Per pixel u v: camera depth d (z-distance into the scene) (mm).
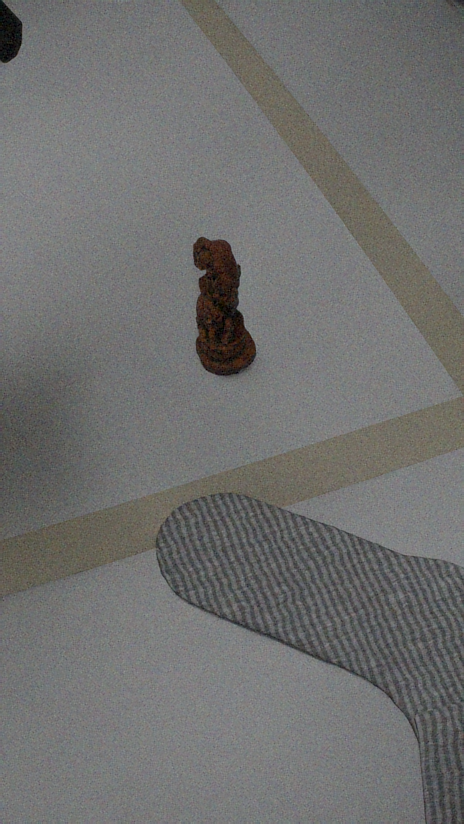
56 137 802
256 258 683
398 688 460
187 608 501
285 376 606
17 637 493
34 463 569
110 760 447
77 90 853
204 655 482
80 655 485
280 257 682
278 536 523
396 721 453
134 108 826
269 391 598
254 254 686
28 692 472
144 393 602
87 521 540
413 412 581
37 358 627
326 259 679
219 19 934
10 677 478
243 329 599
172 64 876
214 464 563
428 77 843
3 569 521
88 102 838
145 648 486
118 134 799
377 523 530
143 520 538
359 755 442
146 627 494
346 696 463
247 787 435
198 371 612
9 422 592
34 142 799
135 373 614
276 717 458
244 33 912
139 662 481
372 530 527
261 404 591
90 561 522
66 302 662
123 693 470
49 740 455
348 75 849
